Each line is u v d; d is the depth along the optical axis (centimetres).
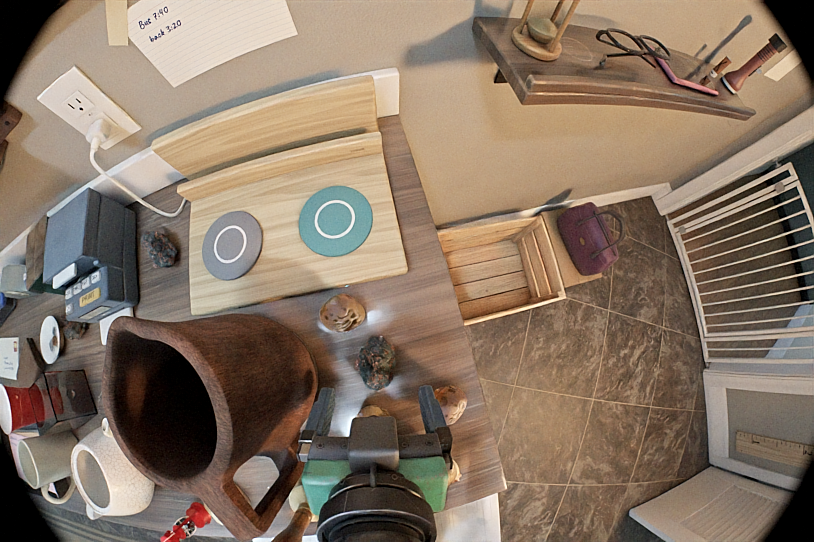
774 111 44.0
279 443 18.7
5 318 23.8
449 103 37.7
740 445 74.3
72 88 12.6
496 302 107.1
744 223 129.9
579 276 96.3
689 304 112.7
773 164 129.4
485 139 49.5
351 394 28.2
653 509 81.1
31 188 17.8
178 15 13.7
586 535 86.3
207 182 27.6
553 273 89.1
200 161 27.3
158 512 22.2
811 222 43.0
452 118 41.4
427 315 30.3
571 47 23.2
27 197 18.2
